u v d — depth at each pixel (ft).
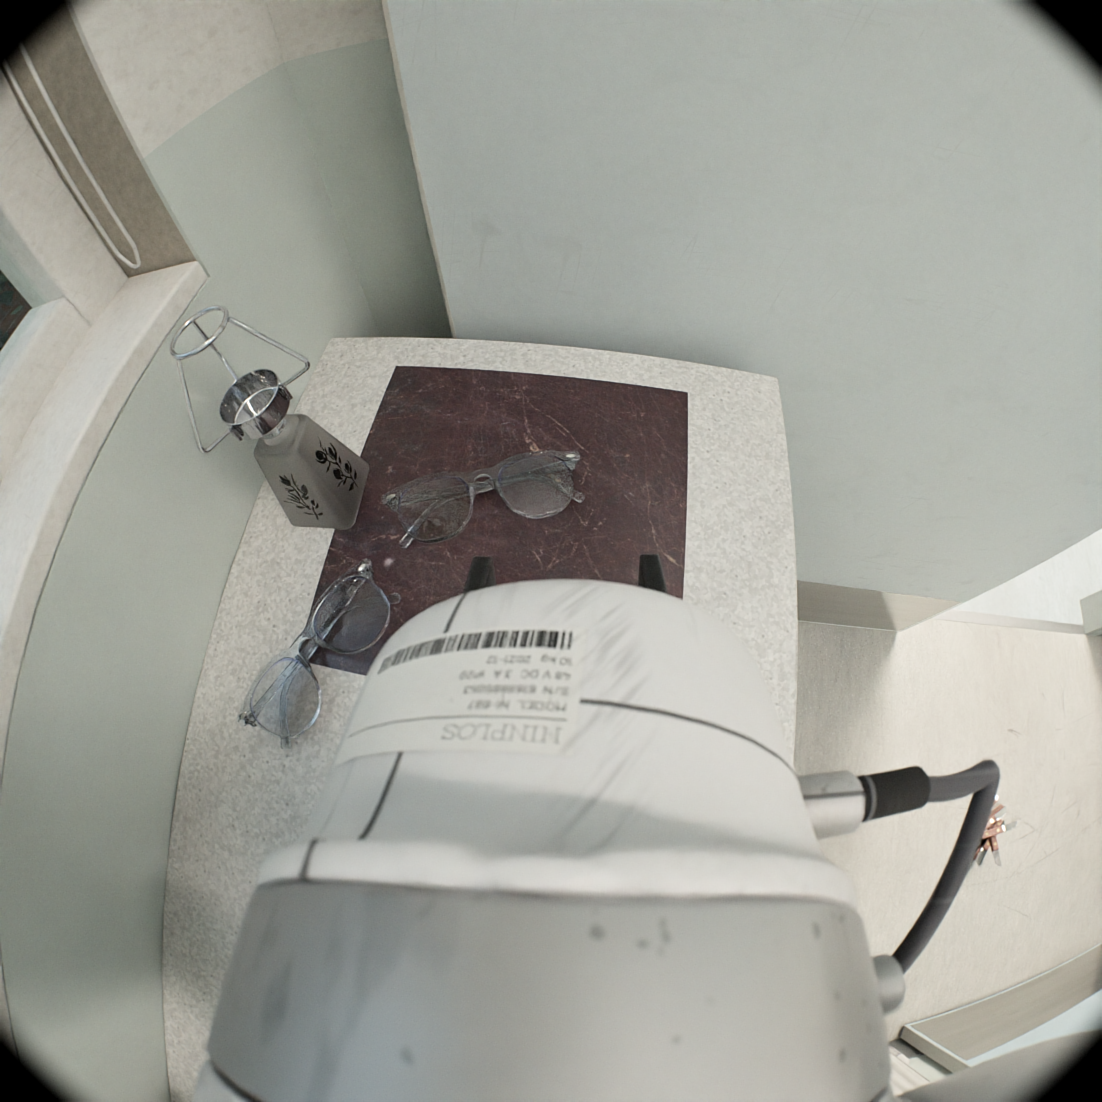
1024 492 1.544
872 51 0.474
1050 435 1.207
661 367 1.294
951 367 1.139
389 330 1.696
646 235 1.038
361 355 1.342
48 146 0.368
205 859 0.818
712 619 0.259
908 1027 2.126
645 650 0.214
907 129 0.595
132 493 0.746
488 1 0.539
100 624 0.685
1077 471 1.301
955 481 1.628
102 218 0.620
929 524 1.972
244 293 0.947
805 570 2.708
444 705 0.194
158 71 0.433
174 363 0.791
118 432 0.684
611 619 0.229
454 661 0.215
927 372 1.192
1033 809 2.823
